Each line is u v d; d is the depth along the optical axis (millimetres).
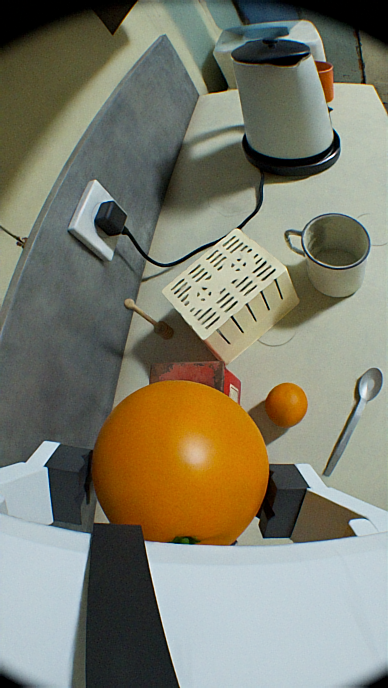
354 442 349
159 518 64
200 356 451
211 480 66
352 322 388
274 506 79
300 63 278
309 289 421
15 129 266
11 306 301
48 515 75
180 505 64
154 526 64
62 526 376
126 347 500
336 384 376
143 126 468
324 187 454
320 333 400
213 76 771
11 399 309
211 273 382
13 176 286
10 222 298
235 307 358
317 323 405
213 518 66
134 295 511
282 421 347
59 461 78
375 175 426
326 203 445
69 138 347
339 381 376
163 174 551
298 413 344
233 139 557
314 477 85
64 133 336
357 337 381
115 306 469
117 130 409
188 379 358
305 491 79
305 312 414
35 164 309
